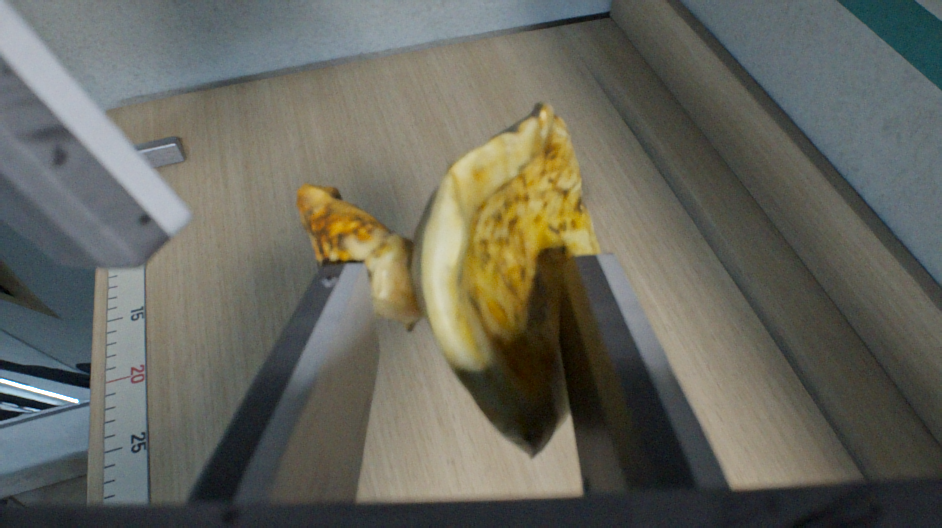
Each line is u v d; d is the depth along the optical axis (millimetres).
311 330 80
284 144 521
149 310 421
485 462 366
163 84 567
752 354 413
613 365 70
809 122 439
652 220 481
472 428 378
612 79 585
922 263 376
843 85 401
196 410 380
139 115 539
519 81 579
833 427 382
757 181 486
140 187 53
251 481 55
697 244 468
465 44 612
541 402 89
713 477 53
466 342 74
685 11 534
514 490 356
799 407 391
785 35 439
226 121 537
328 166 507
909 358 383
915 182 367
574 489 357
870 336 411
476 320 81
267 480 55
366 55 616
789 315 432
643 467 55
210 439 369
